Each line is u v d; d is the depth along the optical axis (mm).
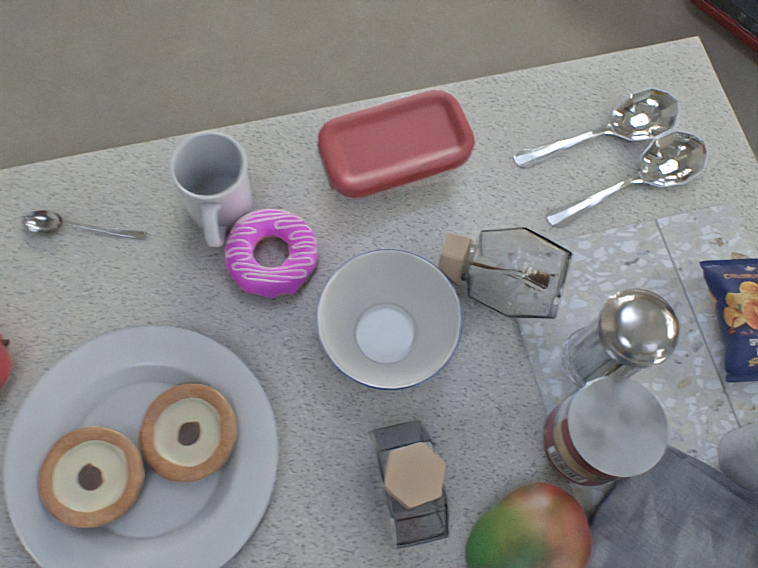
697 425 815
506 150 923
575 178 914
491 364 830
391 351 822
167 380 801
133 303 837
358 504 774
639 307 703
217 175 886
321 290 851
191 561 728
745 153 936
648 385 828
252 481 756
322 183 897
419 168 833
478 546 709
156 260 855
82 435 752
